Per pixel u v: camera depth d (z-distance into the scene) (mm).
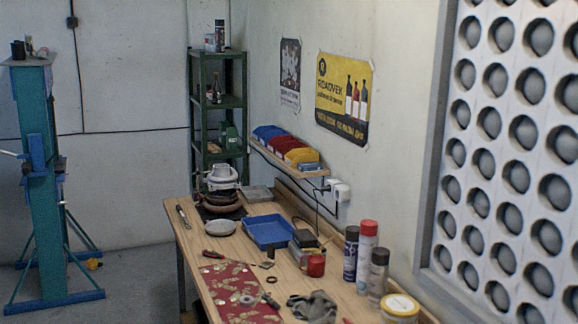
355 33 2048
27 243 3705
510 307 1425
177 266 2863
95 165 3817
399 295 1716
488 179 1521
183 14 3761
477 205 1524
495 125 1431
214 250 2234
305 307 1786
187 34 3812
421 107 1681
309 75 2511
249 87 3472
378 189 1984
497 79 1406
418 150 1717
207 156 3502
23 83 2848
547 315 1306
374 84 1945
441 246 1739
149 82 3802
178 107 3936
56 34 3479
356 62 2053
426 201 1681
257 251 2235
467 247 1594
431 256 1749
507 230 1443
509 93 1361
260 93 3259
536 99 1301
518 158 1352
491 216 1464
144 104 3832
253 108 3427
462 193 1572
